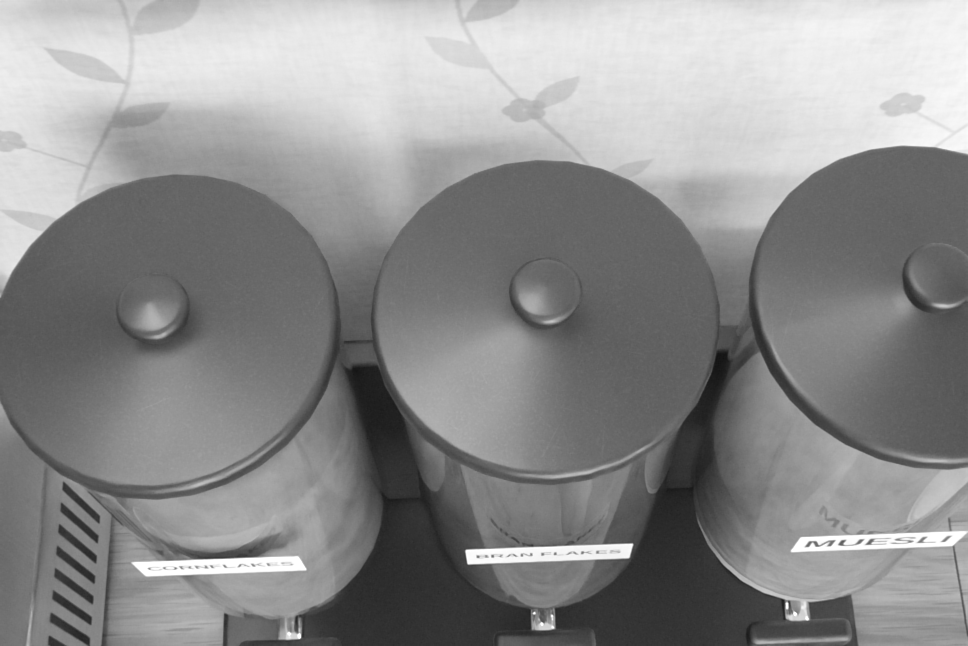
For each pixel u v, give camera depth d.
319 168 0.858
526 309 0.590
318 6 0.707
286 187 0.879
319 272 0.623
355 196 0.892
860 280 0.613
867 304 0.608
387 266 0.624
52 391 0.602
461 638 1.151
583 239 0.624
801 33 0.743
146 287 0.597
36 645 0.998
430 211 0.634
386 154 0.845
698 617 1.154
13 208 0.892
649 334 0.606
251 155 0.841
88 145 0.824
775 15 0.727
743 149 0.854
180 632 1.174
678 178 0.885
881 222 0.624
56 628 1.043
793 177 0.888
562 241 0.624
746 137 0.841
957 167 0.637
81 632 1.101
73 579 1.088
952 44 0.757
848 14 0.729
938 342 0.600
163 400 0.598
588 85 0.782
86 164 0.844
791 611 0.922
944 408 0.590
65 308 0.617
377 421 1.011
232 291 0.617
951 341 0.600
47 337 0.612
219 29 0.722
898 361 0.598
